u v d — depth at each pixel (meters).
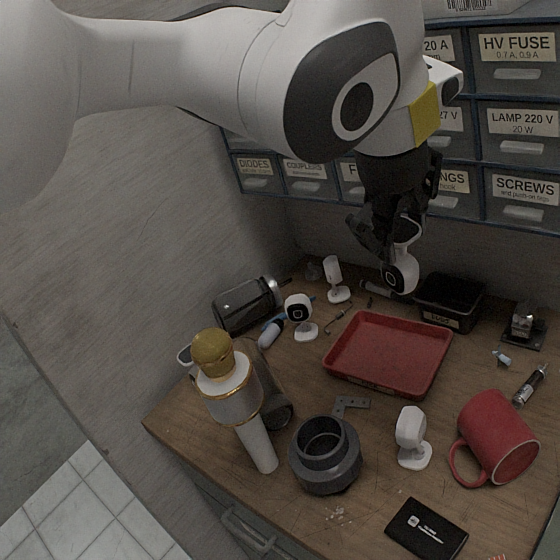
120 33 0.278
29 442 2.277
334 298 0.983
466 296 0.841
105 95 0.289
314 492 0.625
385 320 0.861
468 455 0.618
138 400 0.898
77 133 0.709
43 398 2.548
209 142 0.917
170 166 0.860
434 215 0.646
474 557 0.504
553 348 0.706
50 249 0.712
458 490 0.583
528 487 0.548
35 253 0.694
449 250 0.870
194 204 0.919
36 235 0.690
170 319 0.925
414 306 0.896
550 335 0.729
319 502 0.637
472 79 0.495
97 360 0.814
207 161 0.923
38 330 0.718
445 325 0.813
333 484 0.606
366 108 0.302
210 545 1.136
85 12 0.667
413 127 0.377
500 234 0.772
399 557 0.538
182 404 0.876
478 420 0.576
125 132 0.775
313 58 0.270
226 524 0.800
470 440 0.584
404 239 0.533
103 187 0.765
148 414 0.880
